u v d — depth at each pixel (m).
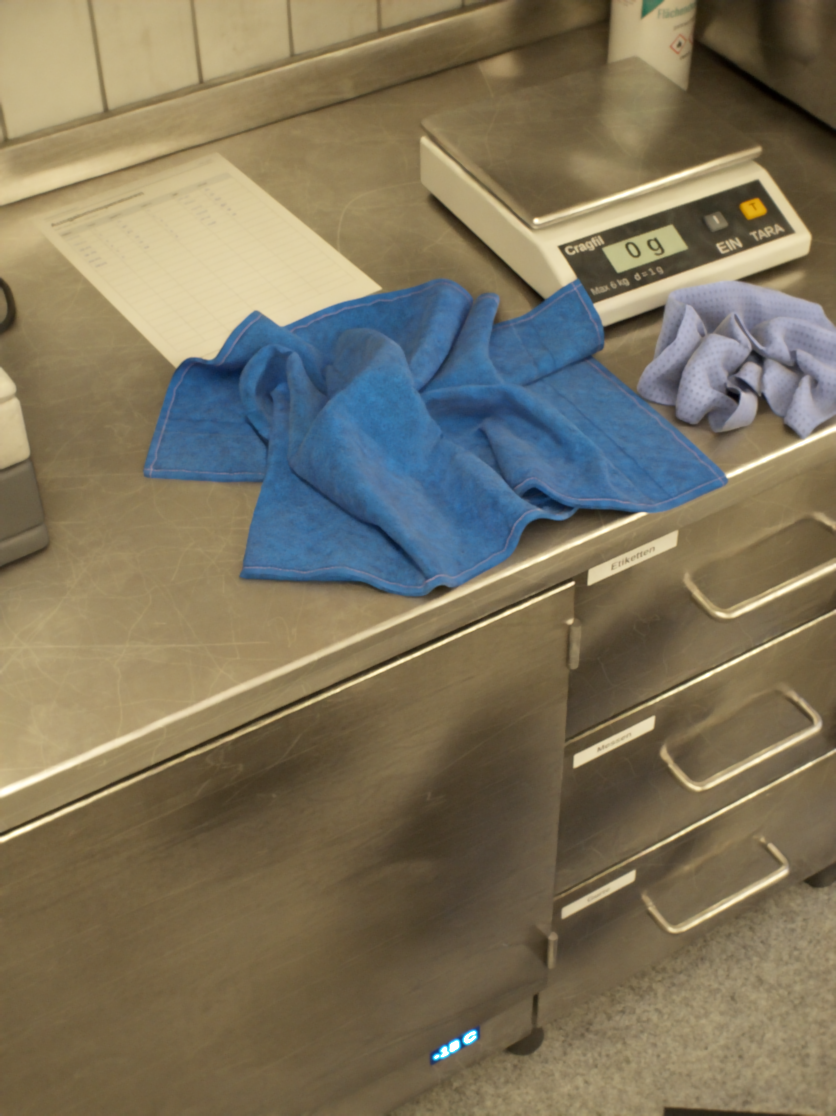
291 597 1.283
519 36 1.887
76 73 1.656
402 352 1.379
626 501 1.328
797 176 1.698
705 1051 2.009
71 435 1.423
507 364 1.460
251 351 1.422
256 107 1.762
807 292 1.556
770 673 1.657
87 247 1.622
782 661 1.655
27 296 1.567
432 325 1.449
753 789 1.785
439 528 1.320
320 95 1.794
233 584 1.293
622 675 1.519
